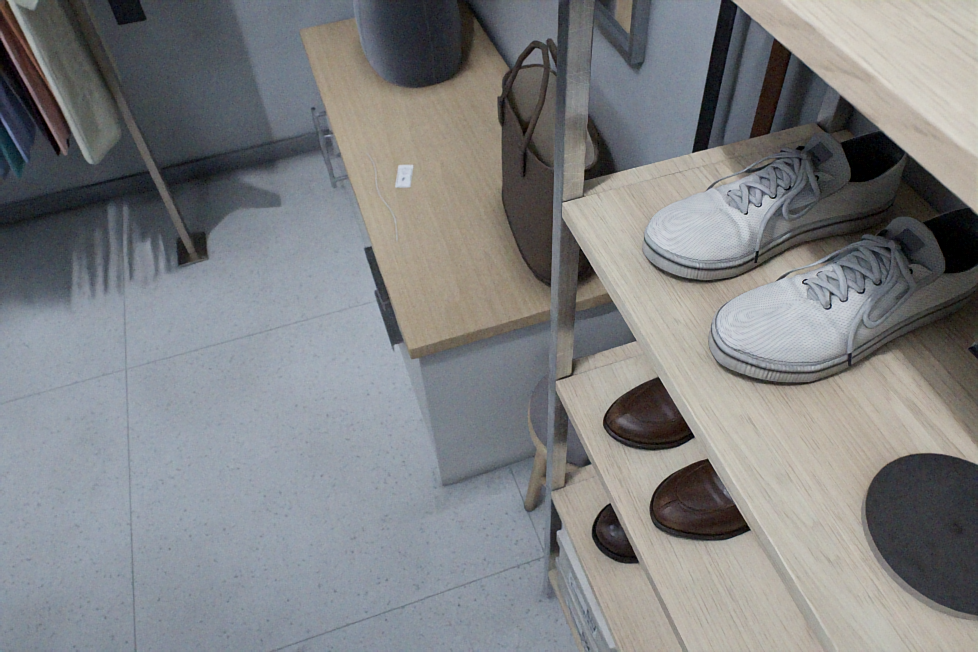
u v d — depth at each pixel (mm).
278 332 1928
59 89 1484
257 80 2191
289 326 1940
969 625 444
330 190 2284
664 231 612
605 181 717
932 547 467
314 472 1663
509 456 1629
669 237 610
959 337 582
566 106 624
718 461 525
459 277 1336
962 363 566
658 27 1069
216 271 2079
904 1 324
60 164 2176
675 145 1118
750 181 622
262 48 2127
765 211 613
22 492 1657
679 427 835
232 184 2320
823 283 547
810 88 796
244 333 1930
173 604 1484
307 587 1497
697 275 618
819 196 607
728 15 836
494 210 1447
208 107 2200
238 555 1545
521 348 1360
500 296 1303
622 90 1240
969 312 597
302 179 2323
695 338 591
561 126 645
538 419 1264
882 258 541
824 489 504
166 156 2268
